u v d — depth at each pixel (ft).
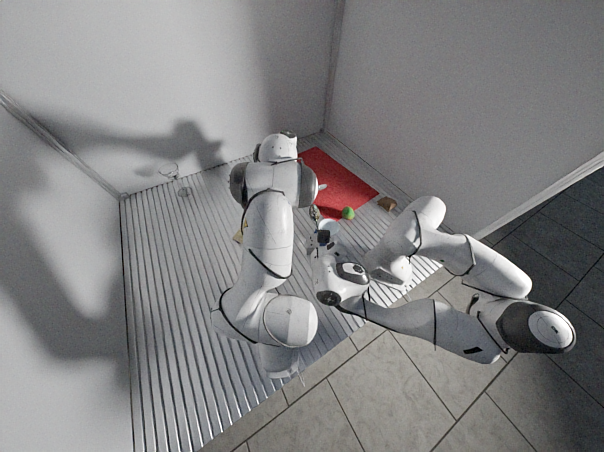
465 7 2.047
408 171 3.470
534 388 4.179
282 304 1.372
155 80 2.746
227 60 2.998
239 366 2.166
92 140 2.865
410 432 3.798
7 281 1.498
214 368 2.155
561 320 1.236
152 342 2.300
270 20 2.916
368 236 3.160
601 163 1.685
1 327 1.349
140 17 2.289
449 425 3.855
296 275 2.778
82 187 2.831
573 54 1.633
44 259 1.840
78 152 2.882
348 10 3.167
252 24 2.844
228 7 2.596
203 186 3.844
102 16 2.153
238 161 4.307
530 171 2.146
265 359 1.992
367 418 3.914
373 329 4.842
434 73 2.525
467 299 5.256
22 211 1.854
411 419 3.904
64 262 2.019
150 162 3.487
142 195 3.756
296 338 1.293
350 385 4.214
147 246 3.056
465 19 2.084
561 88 1.753
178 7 2.380
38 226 1.934
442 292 5.366
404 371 4.352
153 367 2.161
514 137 2.141
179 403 1.988
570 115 1.772
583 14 1.526
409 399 4.079
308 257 2.943
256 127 4.046
